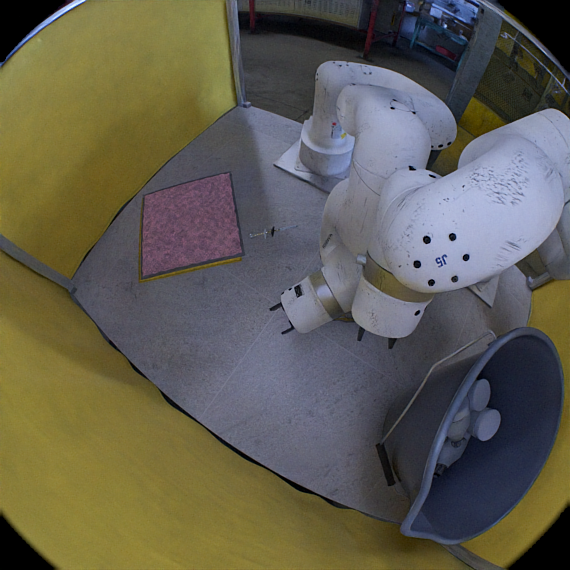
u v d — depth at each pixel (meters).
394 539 0.279
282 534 0.214
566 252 0.165
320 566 0.163
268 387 0.464
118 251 0.544
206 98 0.572
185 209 0.567
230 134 0.649
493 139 0.121
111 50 0.240
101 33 0.179
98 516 0.091
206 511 0.199
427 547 0.238
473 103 1.581
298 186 0.590
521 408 0.277
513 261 0.125
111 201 0.537
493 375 0.346
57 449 0.125
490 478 0.247
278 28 2.721
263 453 0.426
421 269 0.148
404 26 2.651
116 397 0.302
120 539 0.084
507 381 0.317
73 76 0.216
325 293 0.377
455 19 1.532
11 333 0.176
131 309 0.504
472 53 0.485
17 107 0.142
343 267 0.376
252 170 0.605
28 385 0.149
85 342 0.377
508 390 0.317
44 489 0.068
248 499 0.273
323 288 0.379
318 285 0.383
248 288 0.518
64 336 0.321
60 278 0.465
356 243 0.305
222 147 0.632
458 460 0.359
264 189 0.587
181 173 0.607
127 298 0.511
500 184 0.105
